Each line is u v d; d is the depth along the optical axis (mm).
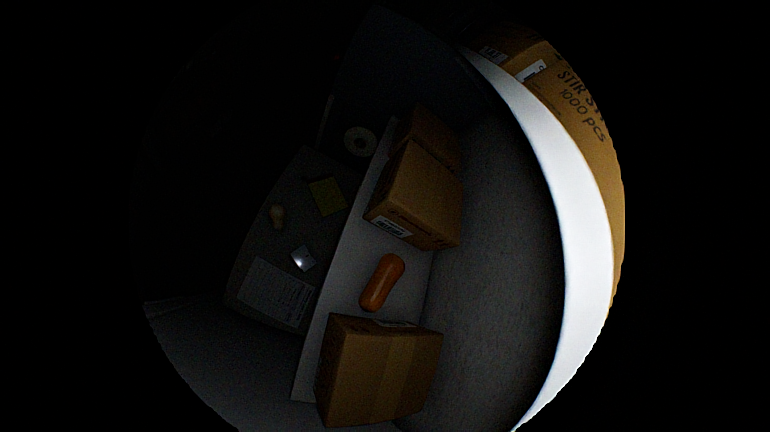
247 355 286
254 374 226
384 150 463
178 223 865
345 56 384
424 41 289
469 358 217
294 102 1809
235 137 1334
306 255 650
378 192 350
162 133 352
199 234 992
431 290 399
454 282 347
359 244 352
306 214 723
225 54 479
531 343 138
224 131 1193
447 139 444
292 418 141
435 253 450
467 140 512
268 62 1128
